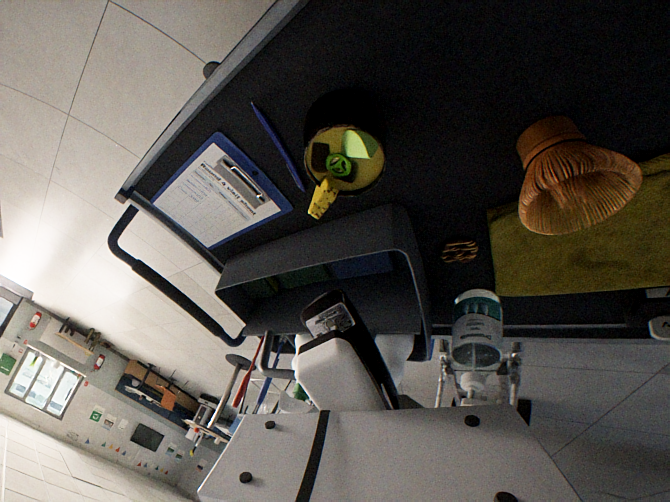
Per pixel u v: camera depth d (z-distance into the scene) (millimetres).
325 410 101
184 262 1859
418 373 1047
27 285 4659
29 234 2613
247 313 498
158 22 367
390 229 149
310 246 264
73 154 1254
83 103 855
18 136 1218
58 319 5960
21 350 5803
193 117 219
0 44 567
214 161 268
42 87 804
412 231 145
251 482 96
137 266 531
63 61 631
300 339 394
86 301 4009
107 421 6707
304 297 375
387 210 152
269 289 426
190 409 6875
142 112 804
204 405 5675
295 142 174
